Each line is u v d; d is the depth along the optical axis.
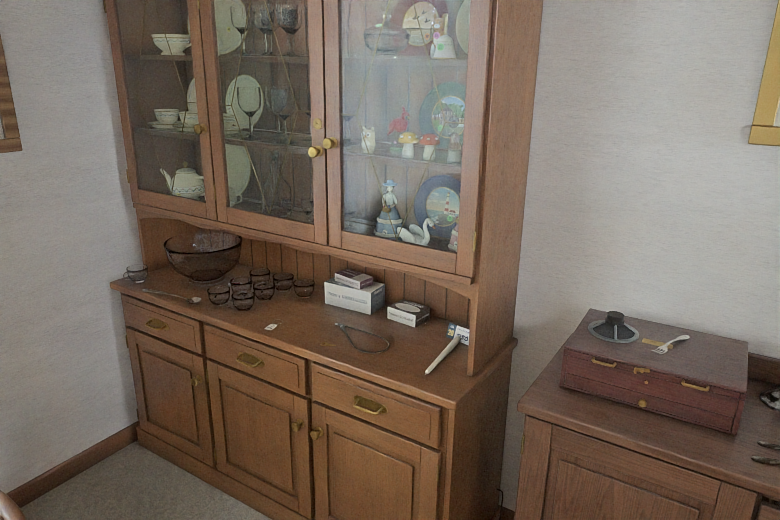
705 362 1.392
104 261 2.355
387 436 1.740
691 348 1.459
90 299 2.335
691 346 1.469
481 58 1.392
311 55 1.658
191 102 1.988
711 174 1.504
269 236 1.949
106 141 2.267
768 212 1.458
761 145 1.429
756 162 1.444
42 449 2.283
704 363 1.388
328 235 1.817
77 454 2.413
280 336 1.904
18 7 1.924
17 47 1.944
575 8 1.573
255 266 2.507
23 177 2.036
